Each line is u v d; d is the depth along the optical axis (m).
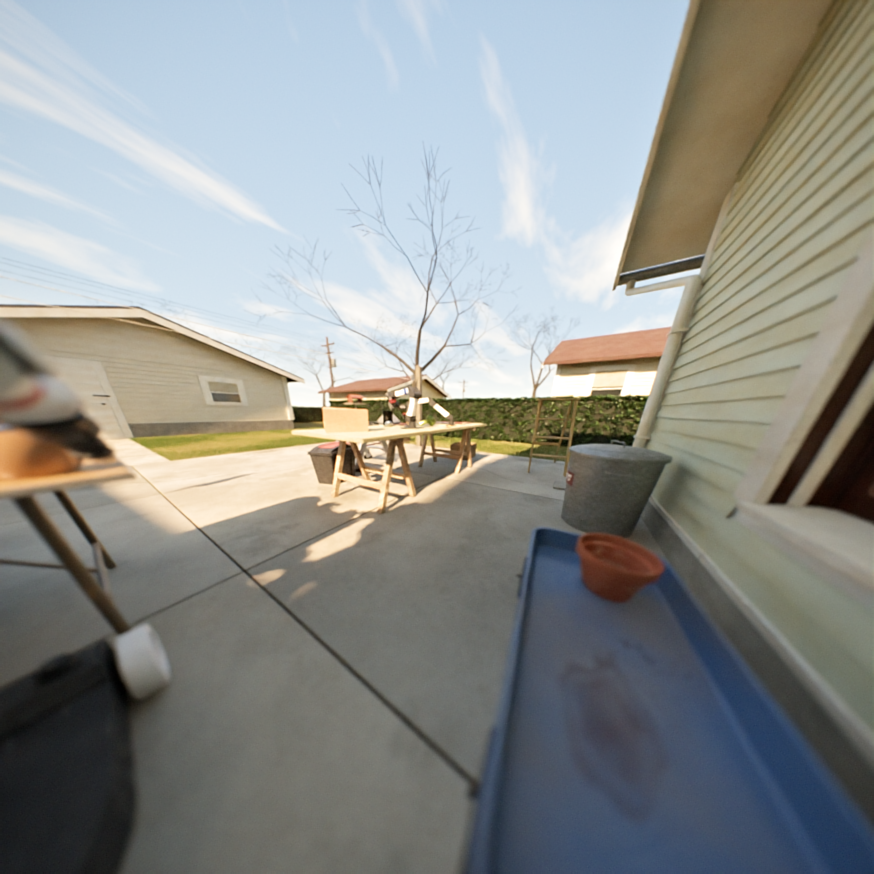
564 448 4.577
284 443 4.539
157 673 0.534
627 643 0.528
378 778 0.441
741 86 1.080
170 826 0.387
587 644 0.524
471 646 0.692
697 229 1.625
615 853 0.276
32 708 0.427
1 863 0.291
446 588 0.917
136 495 1.820
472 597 0.875
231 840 0.376
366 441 1.213
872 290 0.519
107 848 0.325
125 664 0.512
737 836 0.288
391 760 0.464
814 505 0.645
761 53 0.998
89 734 0.407
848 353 0.555
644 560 0.661
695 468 1.079
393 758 0.467
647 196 1.509
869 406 0.560
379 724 0.517
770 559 0.632
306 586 0.916
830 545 0.483
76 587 0.892
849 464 0.597
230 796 0.418
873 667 0.402
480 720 0.527
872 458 0.570
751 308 0.942
